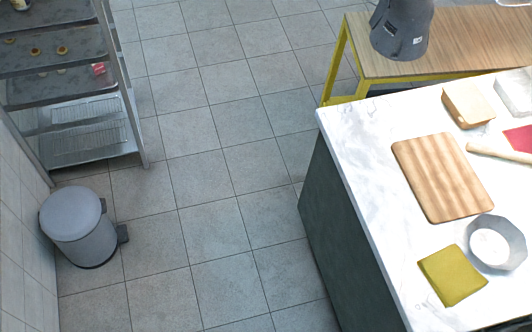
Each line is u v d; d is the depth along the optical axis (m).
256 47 2.881
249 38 2.919
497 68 1.875
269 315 2.055
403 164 1.467
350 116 1.576
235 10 3.045
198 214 2.295
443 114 1.590
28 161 2.086
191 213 2.297
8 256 1.609
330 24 3.000
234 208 2.317
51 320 1.919
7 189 1.743
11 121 1.867
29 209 1.951
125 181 2.379
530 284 1.293
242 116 2.608
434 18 2.013
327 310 2.073
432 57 1.895
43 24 1.566
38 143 2.320
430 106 1.606
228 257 2.187
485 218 1.358
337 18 3.030
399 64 1.871
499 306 1.260
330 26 2.991
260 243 2.226
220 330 2.018
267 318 2.049
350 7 3.087
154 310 2.054
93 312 2.043
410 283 1.287
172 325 2.023
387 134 1.541
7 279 1.556
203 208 2.313
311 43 2.910
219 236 2.239
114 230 2.161
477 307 1.257
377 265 1.408
